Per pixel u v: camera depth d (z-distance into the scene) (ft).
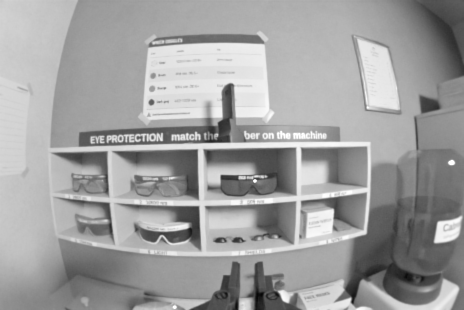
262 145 1.457
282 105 2.044
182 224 1.581
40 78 1.623
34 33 1.346
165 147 1.426
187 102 1.997
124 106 1.970
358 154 1.643
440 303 0.815
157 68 1.994
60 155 1.526
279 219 1.886
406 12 2.237
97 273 1.891
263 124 2.029
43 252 1.543
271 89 2.044
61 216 1.460
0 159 1.089
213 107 2.008
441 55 2.269
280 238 1.617
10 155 1.232
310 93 2.063
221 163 1.971
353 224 1.660
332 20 2.117
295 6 2.096
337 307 1.521
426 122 1.894
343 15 2.131
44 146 1.797
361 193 1.578
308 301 1.649
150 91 1.983
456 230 0.897
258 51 2.046
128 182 1.712
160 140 1.932
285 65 2.060
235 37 2.040
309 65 2.074
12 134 1.259
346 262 2.033
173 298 1.870
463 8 1.555
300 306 1.699
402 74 2.158
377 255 2.057
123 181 1.607
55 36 1.734
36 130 1.646
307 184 1.997
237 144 1.450
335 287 1.780
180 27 2.021
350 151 1.778
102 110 1.957
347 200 1.806
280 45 2.065
